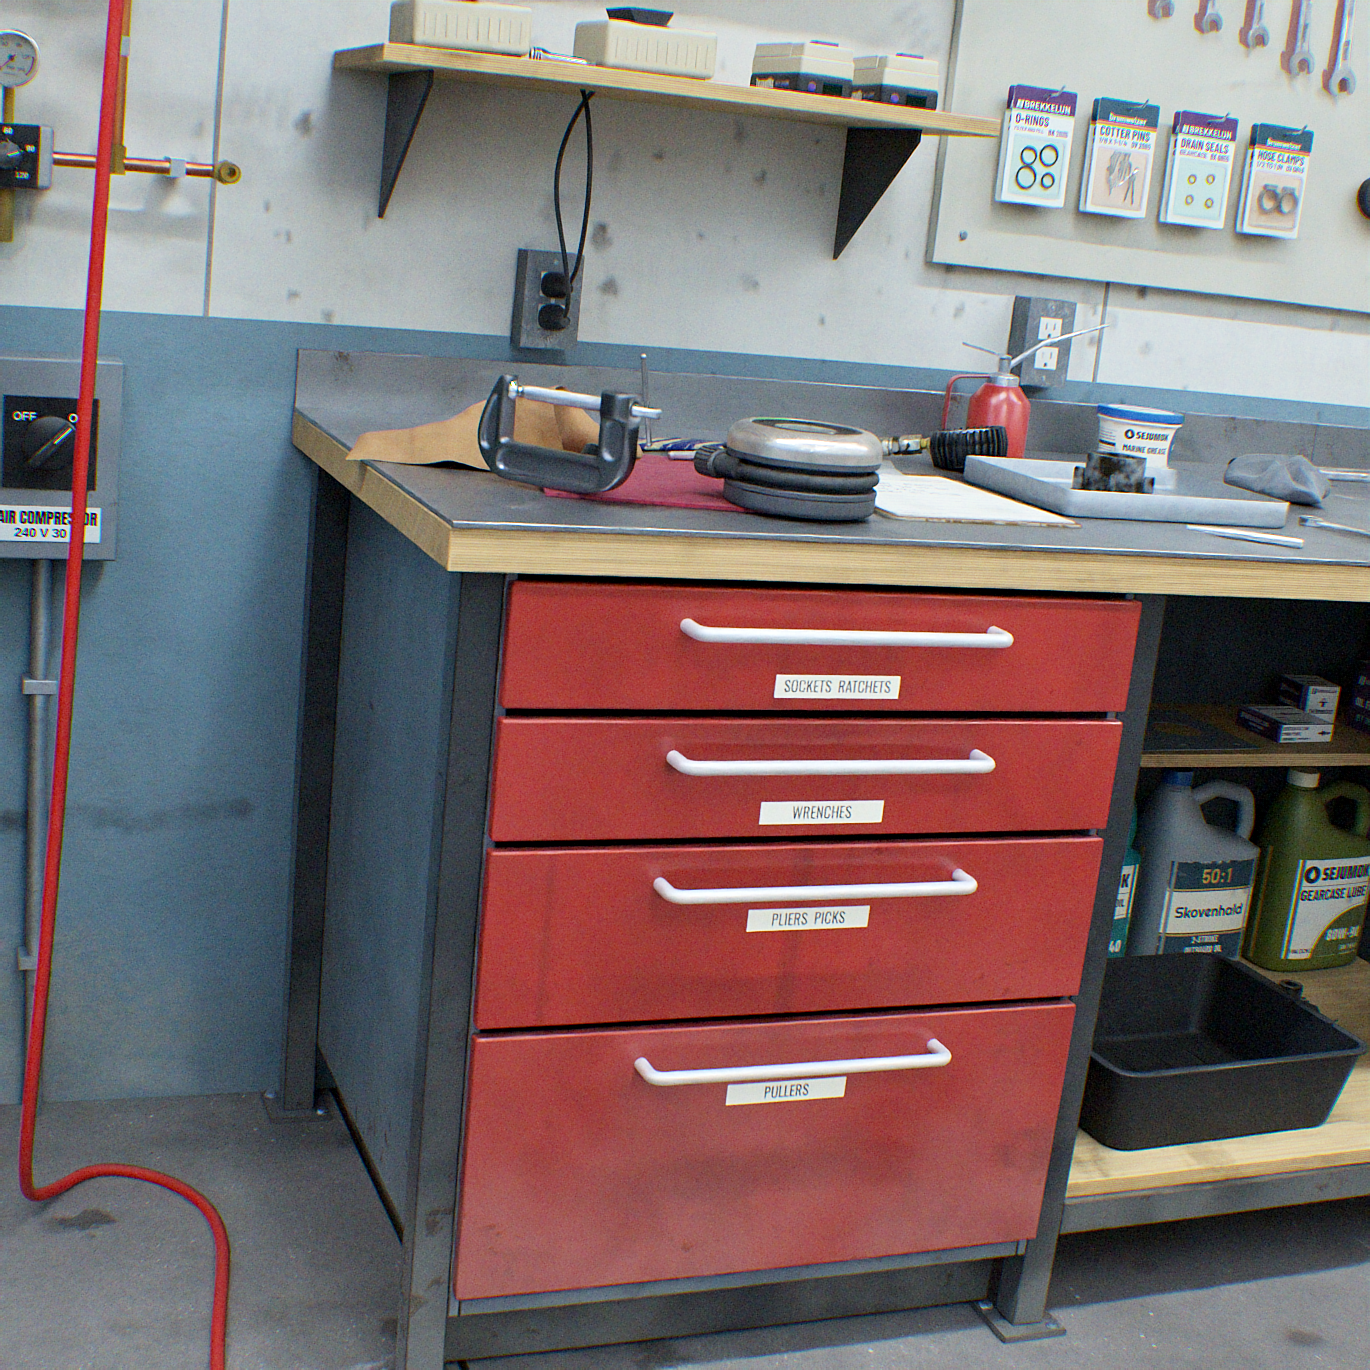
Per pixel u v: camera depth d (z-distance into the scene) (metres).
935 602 1.935
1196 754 2.668
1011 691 1.993
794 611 1.885
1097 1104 2.324
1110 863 2.117
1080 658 2.011
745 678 1.886
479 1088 1.905
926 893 1.972
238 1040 2.617
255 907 2.575
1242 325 2.864
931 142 2.619
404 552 2.143
